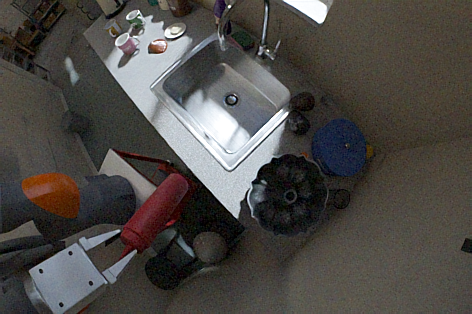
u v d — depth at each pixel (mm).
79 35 1896
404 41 192
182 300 1005
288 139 611
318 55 488
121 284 924
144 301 957
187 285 1270
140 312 845
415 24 135
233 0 289
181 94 823
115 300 774
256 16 536
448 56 106
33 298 66
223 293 725
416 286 131
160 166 1352
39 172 856
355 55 360
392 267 212
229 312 537
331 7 287
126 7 739
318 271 408
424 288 113
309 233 586
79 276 130
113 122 1659
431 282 107
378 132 499
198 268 1500
